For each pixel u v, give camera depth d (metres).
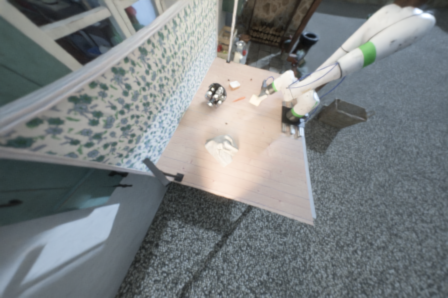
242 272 1.233
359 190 1.800
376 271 1.400
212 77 1.315
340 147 2.139
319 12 5.436
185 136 0.923
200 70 1.122
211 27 1.123
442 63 3.889
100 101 0.378
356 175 1.911
